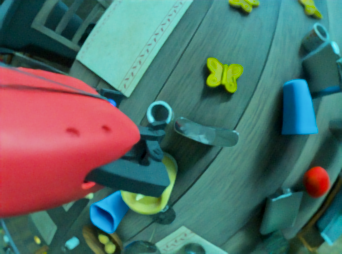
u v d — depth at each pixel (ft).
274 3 0.532
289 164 0.459
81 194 0.172
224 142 0.461
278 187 0.469
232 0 0.686
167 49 0.933
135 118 0.986
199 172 0.742
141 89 0.991
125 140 0.205
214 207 0.652
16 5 1.847
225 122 0.712
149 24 1.007
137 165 0.219
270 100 0.582
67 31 3.677
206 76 0.793
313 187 0.242
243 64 0.682
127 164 0.210
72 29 3.766
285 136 0.506
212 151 0.726
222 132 0.470
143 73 0.982
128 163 0.213
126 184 0.187
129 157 0.315
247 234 0.484
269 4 0.557
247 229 0.498
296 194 0.344
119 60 1.094
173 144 0.843
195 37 0.844
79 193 0.165
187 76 0.850
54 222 1.415
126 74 1.044
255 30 0.637
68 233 1.250
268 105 0.587
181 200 0.760
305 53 0.432
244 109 0.666
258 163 0.575
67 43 2.129
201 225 0.659
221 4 0.758
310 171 0.314
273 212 0.392
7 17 1.858
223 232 0.574
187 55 0.862
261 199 0.512
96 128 0.176
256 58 0.638
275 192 0.475
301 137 0.438
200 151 0.760
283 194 0.406
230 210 0.597
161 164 0.253
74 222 1.200
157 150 0.281
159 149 0.283
